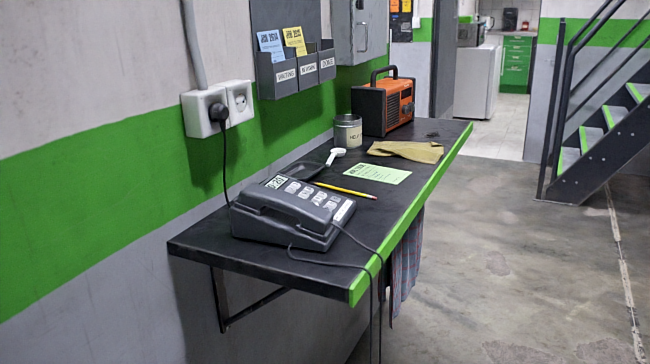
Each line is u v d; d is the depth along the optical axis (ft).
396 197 3.311
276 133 3.818
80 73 2.142
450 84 16.030
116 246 2.480
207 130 2.813
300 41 3.860
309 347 5.043
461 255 8.684
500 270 8.157
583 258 8.400
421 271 8.231
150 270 2.735
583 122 12.197
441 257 8.645
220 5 2.969
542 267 8.185
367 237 2.775
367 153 4.182
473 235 9.387
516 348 6.323
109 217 2.413
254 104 3.476
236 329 3.673
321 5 4.210
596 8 11.228
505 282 7.808
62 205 2.153
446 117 16.135
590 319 6.805
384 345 6.501
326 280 2.365
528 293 7.489
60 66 2.045
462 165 13.251
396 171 3.784
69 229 2.204
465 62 17.229
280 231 2.650
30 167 1.984
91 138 2.248
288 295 4.416
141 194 2.594
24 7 1.857
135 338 2.692
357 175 3.728
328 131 4.720
